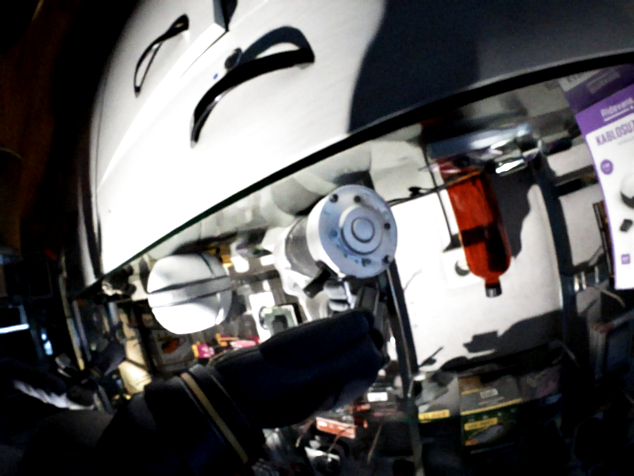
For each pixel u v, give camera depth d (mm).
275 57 156
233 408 85
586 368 279
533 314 388
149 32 301
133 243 311
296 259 306
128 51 368
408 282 536
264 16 182
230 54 199
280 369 106
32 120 660
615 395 173
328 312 271
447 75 116
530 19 79
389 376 557
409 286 535
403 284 542
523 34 85
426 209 512
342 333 121
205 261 373
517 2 80
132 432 55
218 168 208
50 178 1162
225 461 70
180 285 327
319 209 223
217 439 73
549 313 366
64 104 729
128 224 320
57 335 3332
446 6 107
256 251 529
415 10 119
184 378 95
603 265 279
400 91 132
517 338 404
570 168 333
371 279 171
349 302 211
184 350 846
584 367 283
